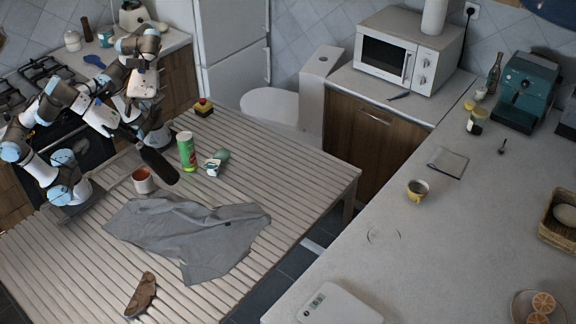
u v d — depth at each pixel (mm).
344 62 2957
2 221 2219
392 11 2345
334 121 2474
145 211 1669
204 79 2941
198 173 1860
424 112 2089
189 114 2173
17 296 1389
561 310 1258
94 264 1513
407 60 2086
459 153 1860
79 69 2459
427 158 1839
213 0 2652
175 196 1750
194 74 2942
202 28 2685
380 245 1503
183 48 2765
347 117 2392
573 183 1705
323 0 2797
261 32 3143
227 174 1846
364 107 2275
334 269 1433
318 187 1783
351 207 1982
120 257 1526
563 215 1526
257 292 2388
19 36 2431
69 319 1346
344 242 1516
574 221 1504
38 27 2504
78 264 1499
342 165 1886
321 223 2756
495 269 1408
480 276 1391
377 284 1385
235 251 1546
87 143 2480
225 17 2797
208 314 1370
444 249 1481
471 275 1396
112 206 1728
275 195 1753
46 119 1307
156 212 1669
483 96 2132
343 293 1344
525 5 866
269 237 1595
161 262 1512
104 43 2610
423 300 1334
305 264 2525
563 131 1944
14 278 1444
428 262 1443
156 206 1693
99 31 2577
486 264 1426
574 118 1927
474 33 2248
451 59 2200
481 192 1682
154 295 1399
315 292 1349
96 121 1315
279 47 3288
